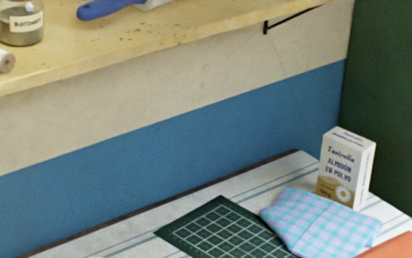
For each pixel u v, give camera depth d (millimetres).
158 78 1761
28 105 1600
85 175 1745
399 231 1826
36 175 1672
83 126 1695
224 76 1868
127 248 1732
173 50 1756
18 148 1623
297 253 1733
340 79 2100
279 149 2064
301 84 2023
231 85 1890
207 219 1819
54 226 1747
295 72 1995
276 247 1758
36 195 1690
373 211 1878
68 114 1662
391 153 2050
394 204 2081
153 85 1761
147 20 1477
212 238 1770
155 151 1833
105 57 1380
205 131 1897
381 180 2092
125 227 1784
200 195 1888
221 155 1955
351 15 2035
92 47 1388
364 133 2095
